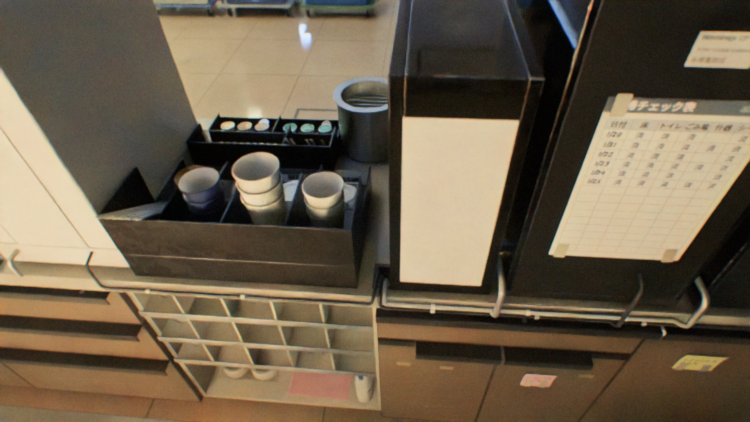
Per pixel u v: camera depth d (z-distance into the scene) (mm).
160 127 974
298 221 840
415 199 676
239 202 840
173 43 3611
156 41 943
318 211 782
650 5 454
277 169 759
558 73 554
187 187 819
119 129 839
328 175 810
